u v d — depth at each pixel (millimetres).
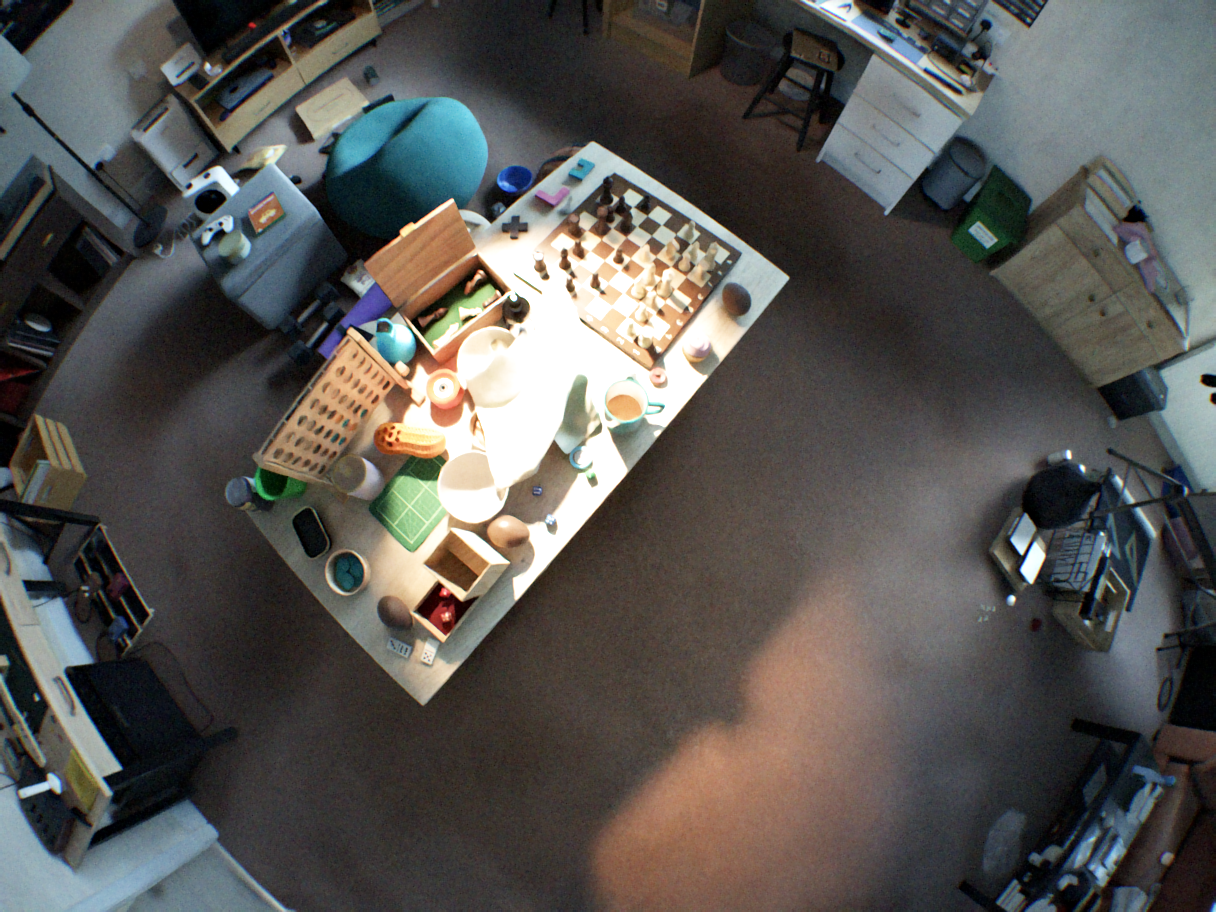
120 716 1135
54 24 759
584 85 2122
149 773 951
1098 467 1834
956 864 1433
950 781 1527
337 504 950
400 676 888
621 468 986
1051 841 1247
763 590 1679
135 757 1067
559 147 2025
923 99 1405
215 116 1777
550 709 1574
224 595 1590
